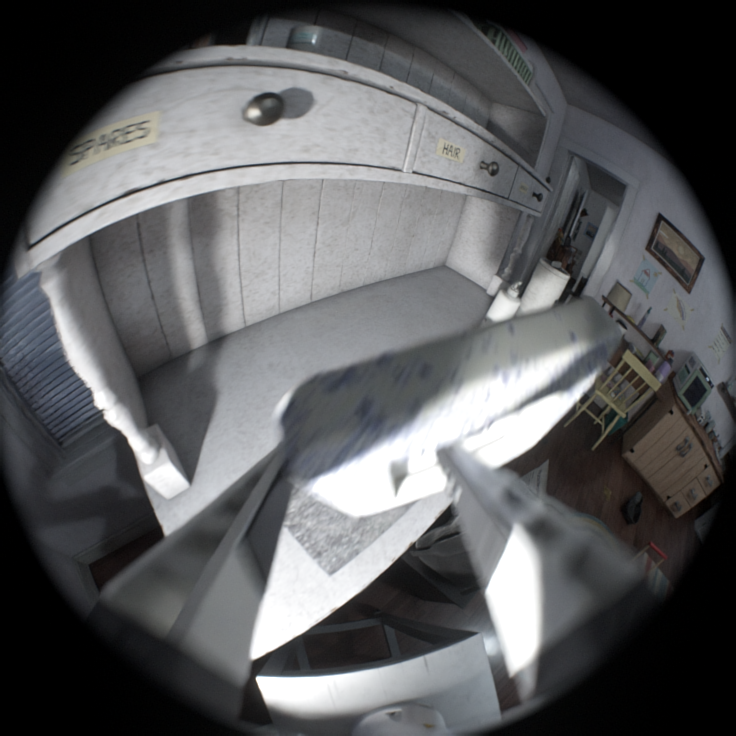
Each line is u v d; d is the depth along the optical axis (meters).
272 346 0.580
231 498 0.057
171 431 0.396
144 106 0.058
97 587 0.512
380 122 0.190
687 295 0.963
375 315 0.722
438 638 0.348
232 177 0.152
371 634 0.799
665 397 1.200
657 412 1.352
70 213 0.069
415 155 0.248
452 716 0.147
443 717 0.148
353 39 0.214
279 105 0.110
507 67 0.240
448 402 0.062
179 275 0.407
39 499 0.317
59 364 0.341
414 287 0.879
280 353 0.570
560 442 1.704
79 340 0.135
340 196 0.543
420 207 0.746
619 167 0.971
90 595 0.412
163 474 0.282
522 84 0.297
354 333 0.655
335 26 0.169
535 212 0.644
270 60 0.082
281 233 0.514
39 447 0.306
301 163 0.184
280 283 0.603
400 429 0.064
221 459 0.388
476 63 0.280
